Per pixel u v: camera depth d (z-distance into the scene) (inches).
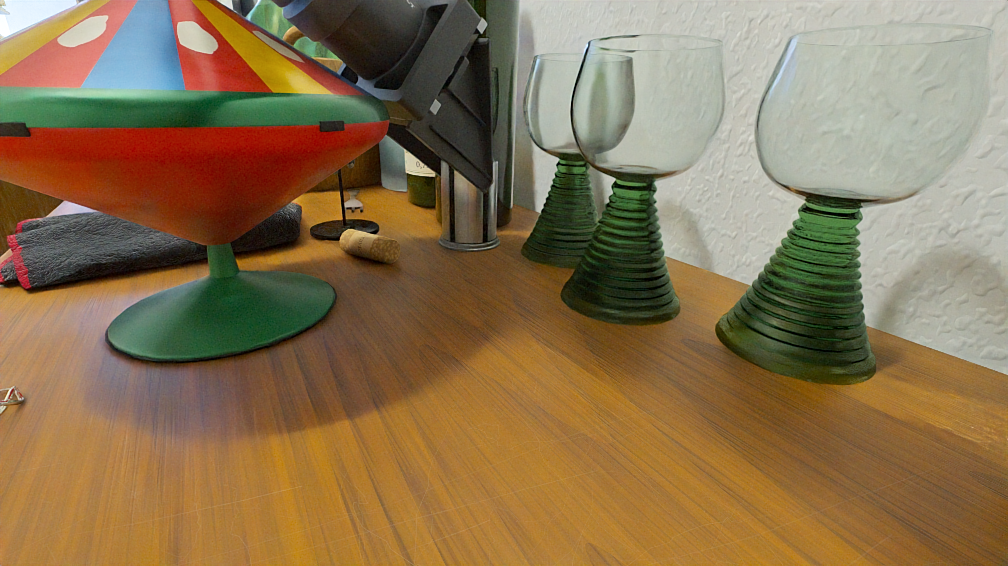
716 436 6.36
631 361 8.17
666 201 14.52
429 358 8.06
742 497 5.36
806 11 10.32
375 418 6.51
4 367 7.36
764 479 5.63
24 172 5.45
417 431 6.28
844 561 4.61
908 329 9.82
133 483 5.27
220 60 6.09
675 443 6.20
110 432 6.05
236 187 6.72
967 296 8.91
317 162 7.16
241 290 8.95
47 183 5.80
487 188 13.20
